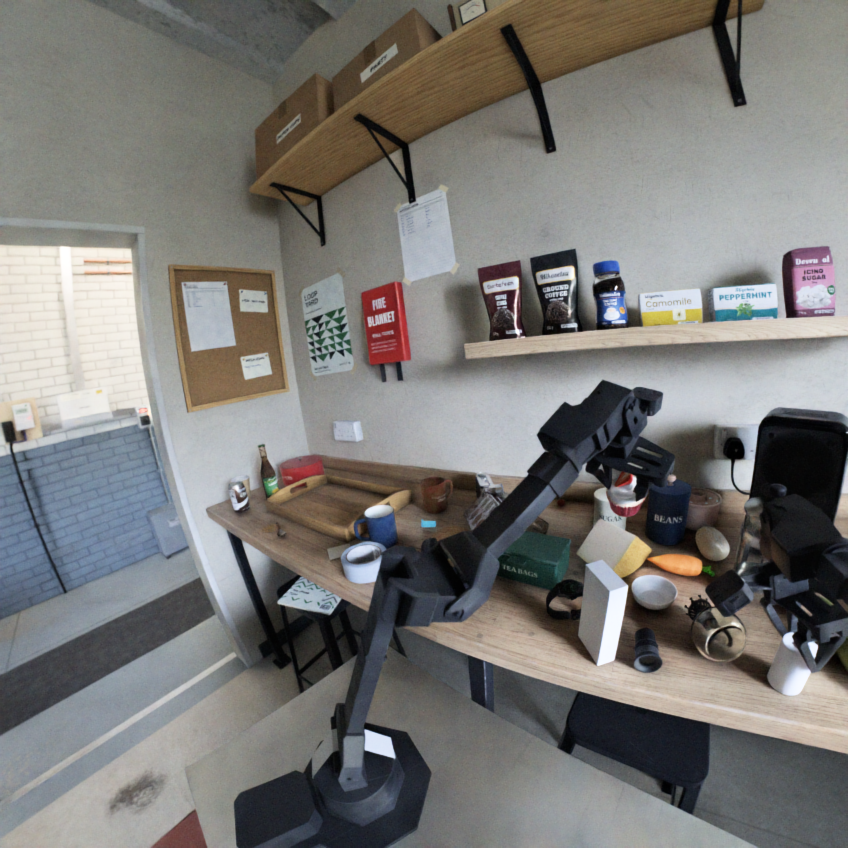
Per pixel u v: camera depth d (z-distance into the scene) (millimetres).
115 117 821
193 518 1193
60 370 1866
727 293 538
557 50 587
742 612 396
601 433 345
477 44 578
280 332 1547
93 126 769
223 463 1327
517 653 454
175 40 915
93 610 1631
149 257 1029
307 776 369
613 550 577
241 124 1260
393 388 1284
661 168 624
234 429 1375
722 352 650
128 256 2227
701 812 526
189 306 1177
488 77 695
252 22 986
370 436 1413
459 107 823
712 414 691
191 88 1028
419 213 1052
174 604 1776
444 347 1118
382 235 1162
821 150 408
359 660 335
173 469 1136
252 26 1006
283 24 1037
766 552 292
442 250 1038
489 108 821
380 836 285
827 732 197
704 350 676
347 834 288
